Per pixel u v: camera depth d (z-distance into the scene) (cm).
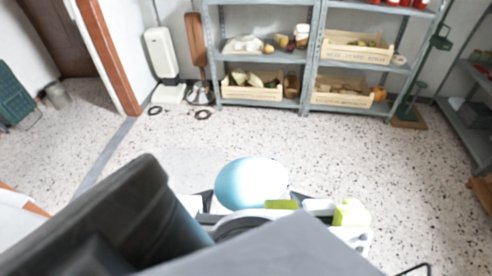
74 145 171.8
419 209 121.5
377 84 192.3
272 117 186.4
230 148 163.6
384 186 135.1
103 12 133.3
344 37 161.9
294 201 14.7
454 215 116.0
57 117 202.4
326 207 15.7
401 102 184.7
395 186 134.4
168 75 198.1
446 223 113.2
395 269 99.5
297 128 176.0
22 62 202.0
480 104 151.8
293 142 165.6
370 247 109.1
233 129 177.8
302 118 184.3
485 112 144.5
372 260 104.1
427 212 119.6
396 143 160.7
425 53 148.8
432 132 167.4
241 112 192.5
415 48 161.0
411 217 118.5
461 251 101.0
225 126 180.6
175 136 174.6
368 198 130.0
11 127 195.6
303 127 176.6
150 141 171.7
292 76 193.6
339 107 174.3
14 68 194.6
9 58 188.7
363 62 146.0
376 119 180.8
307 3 121.3
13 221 36.7
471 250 100.7
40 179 146.2
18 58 197.2
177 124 184.7
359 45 156.0
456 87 176.4
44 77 232.2
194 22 161.9
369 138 165.5
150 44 176.0
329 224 15.8
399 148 157.0
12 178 146.8
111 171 151.4
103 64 155.9
